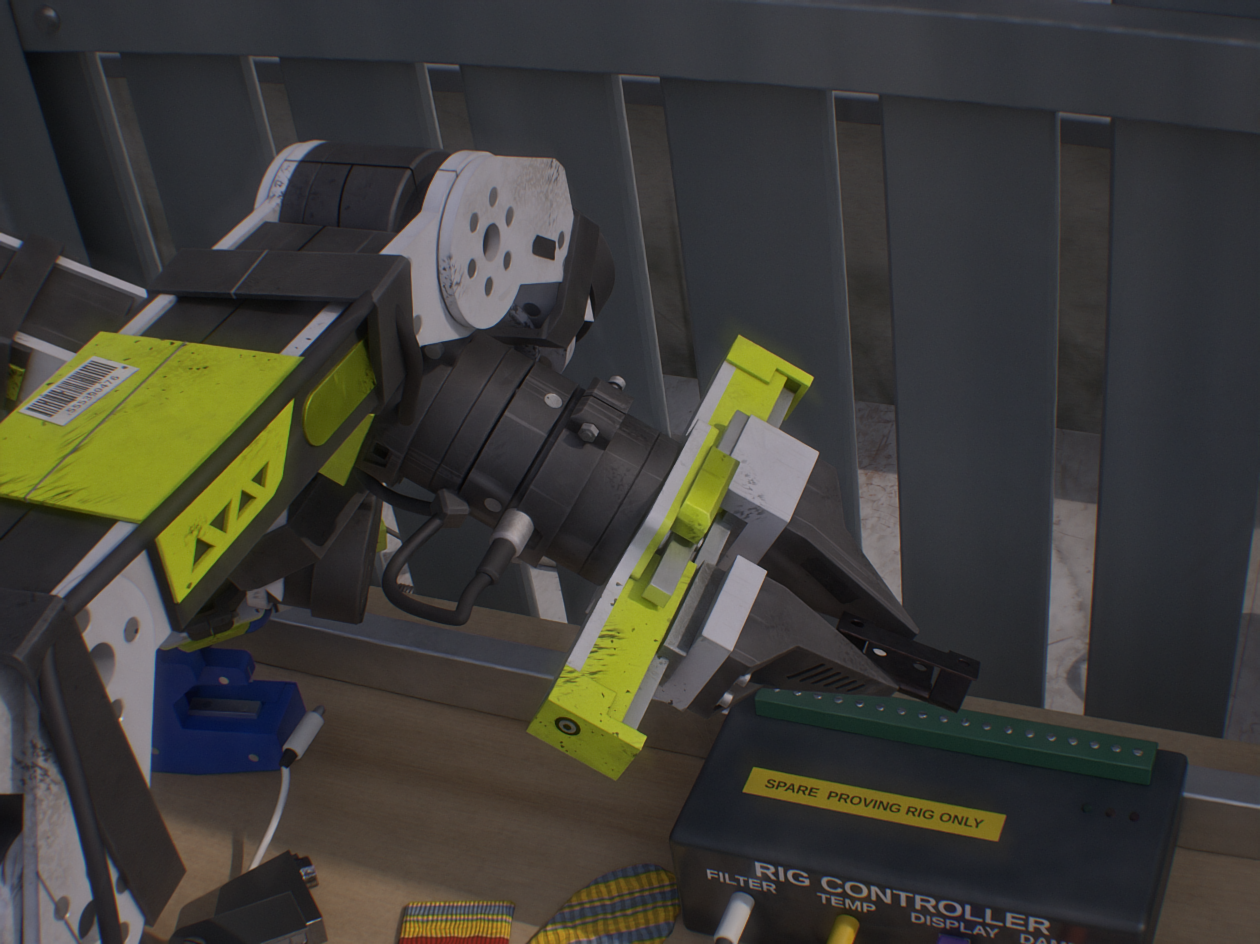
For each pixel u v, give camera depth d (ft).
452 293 1.781
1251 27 2.640
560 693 1.817
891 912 2.623
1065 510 7.475
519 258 1.905
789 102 3.094
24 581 1.338
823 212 3.215
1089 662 3.678
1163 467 3.293
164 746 3.199
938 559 3.644
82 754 1.296
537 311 2.068
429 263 1.757
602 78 3.200
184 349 1.580
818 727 2.836
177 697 3.102
